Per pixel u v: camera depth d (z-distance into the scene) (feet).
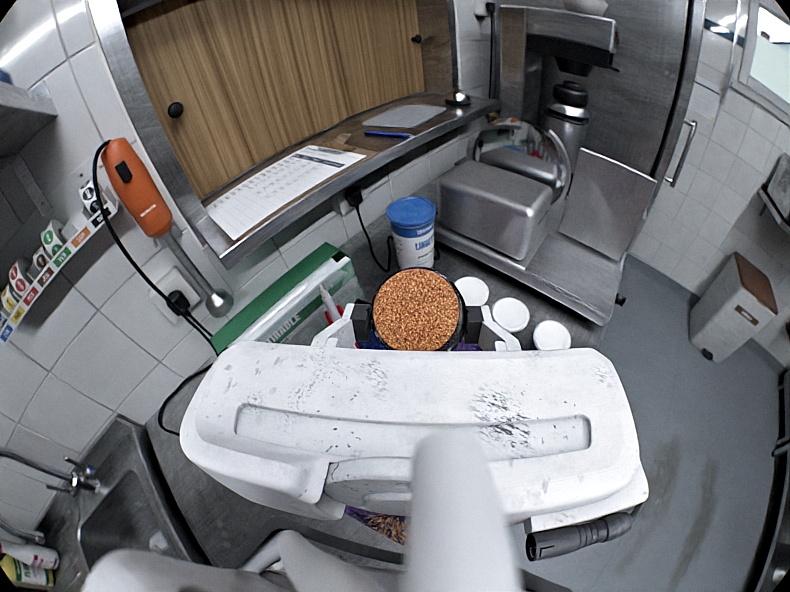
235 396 0.343
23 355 0.635
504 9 1.694
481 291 1.830
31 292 0.562
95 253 0.986
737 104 1.460
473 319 0.507
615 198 1.504
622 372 3.942
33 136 0.389
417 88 2.814
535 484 0.231
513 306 1.722
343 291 2.202
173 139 1.308
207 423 0.288
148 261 1.310
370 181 2.524
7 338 0.444
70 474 0.848
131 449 1.321
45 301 0.754
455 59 2.436
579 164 1.557
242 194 1.597
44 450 0.742
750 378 2.773
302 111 1.953
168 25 0.796
